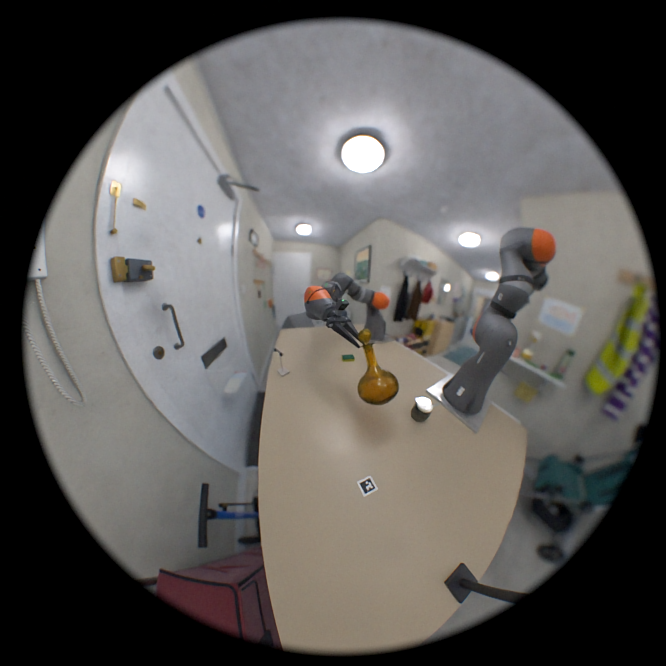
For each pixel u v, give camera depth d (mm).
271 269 2134
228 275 724
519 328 475
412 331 2203
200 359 441
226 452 419
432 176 436
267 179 568
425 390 544
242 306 1033
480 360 331
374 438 337
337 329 448
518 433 175
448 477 172
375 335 1126
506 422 248
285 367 684
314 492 179
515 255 177
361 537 82
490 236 771
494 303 298
